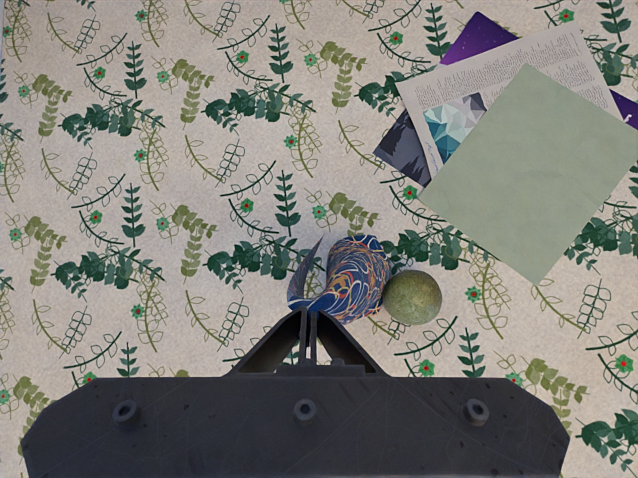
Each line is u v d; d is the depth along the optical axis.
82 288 0.552
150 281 0.542
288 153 0.546
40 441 0.066
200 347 0.520
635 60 0.509
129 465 0.063
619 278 0.474
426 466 0.064
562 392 0.463
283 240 0.529
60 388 0.534
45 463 0.063
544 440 0.069
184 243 0.544
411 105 0.531
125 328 0.536
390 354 0.491
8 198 0.586
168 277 0.540
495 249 0.494
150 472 0.062
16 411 0.537
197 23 0.593
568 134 0.503
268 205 0.538
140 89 0.588
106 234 0.560
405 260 0.506
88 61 0.605
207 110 0.570
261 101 0.562
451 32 0.544
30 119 0.602
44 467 0.062
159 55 0.593
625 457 0.446
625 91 0.505
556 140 0.503
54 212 0.574
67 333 0.545
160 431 0.068
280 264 0.524
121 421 0.067
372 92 0.545
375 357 0.493
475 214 0.502
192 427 0.069
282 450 0.066
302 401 0.071
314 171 0.538
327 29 0.567
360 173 0.530
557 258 0.483
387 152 0.529
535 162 0.502
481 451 0.067
